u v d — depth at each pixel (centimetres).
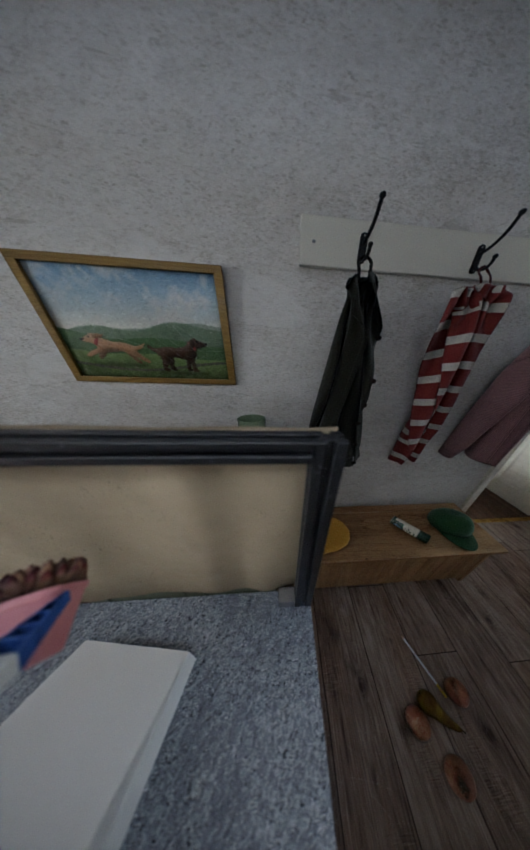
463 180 48.7
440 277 58.3
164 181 45.1
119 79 38.0
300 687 37.9
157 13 34.9
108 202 46.2
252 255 53.1
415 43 38.3
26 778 24.1
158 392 71.1
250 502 34.8
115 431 23.2
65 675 33.2
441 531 97.9
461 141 45.3
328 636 88.3
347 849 50.4
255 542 41.4
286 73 39.0
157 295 55.0
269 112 41.3
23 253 47.8
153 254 51.5
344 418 65.1
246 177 45.7
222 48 37.1
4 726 27.7
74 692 31.3
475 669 80.6
